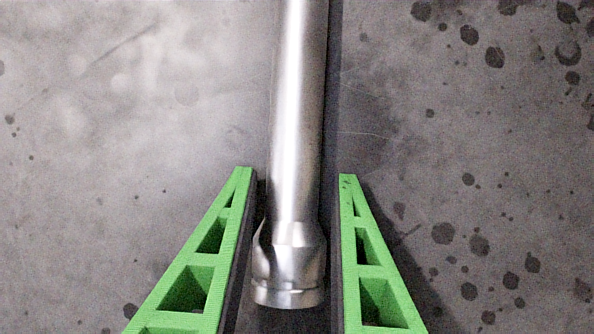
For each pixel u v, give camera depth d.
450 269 0.117
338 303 0.078
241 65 0.118
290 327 0.119
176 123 0.119
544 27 0.115
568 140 0.115
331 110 0.117
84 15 0.119
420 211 0.117
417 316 0.075
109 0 0.118
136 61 0.119
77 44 0.119
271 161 0.106
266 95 0.118
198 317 0.073
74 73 0.119
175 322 0.072
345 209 0.097
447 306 0.118
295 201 0.103
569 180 0.116
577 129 0.115
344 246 0.088
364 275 0.082
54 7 0.119
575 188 0.116
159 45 0.118
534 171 0.116
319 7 0.104
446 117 0.116
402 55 0.116
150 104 0.119
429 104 0.116
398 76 0.116
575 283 0.116
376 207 0.118
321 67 0.106
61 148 0.120
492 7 0.115
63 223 0.121
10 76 0.120
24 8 0.119
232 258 0.084
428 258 0.118
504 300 0.117
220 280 0.079
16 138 0.120
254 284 0.105
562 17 0.115
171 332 0.072
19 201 0.121
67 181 0.120
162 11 0.118
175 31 0.118
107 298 0.121
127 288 0.121
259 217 0.119
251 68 0.118
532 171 0.116
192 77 0.118
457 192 0.117
